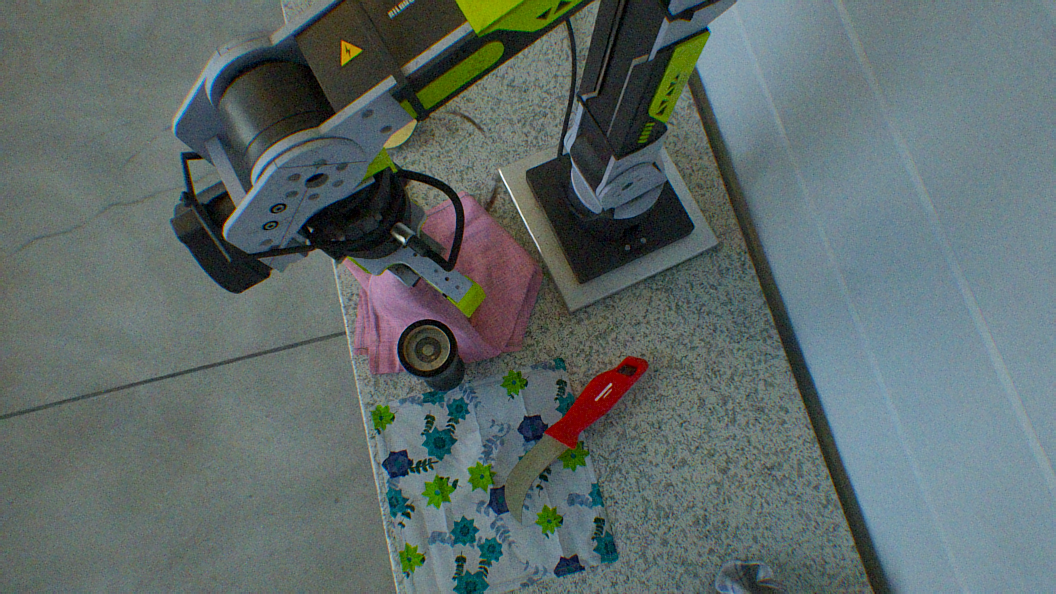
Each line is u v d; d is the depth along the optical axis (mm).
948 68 420
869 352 588
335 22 304
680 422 680
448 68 296
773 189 684
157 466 1508
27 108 1733
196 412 1541
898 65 463
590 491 660
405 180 442
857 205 549
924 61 439
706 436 677
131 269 1626
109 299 1606
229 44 306
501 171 736
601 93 498
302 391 1557
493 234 718
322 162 307
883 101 490
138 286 1616
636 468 668
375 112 302
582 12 804
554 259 710
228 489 1498
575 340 700
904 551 609
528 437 672
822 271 629
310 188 321
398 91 291
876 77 491
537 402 682
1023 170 385
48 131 1717
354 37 301
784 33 594
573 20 801
